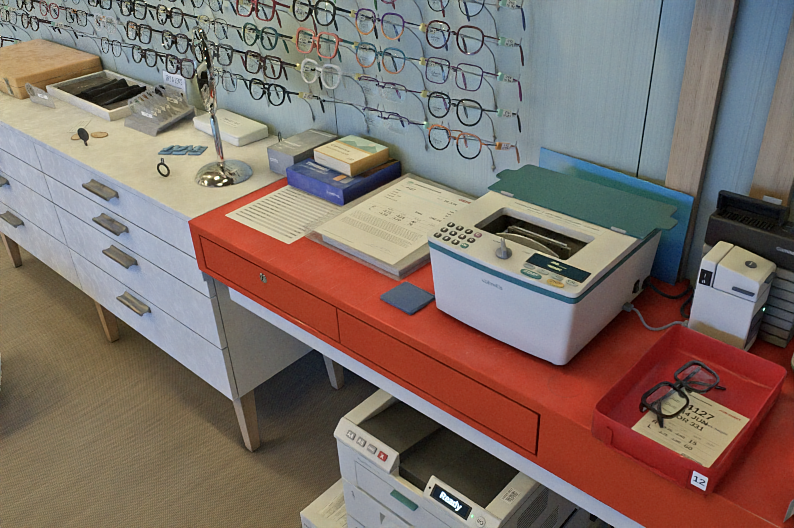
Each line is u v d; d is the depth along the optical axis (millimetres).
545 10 1243
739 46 1054
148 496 1875
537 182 1261
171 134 1989
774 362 1072
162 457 1990
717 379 1007
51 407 2184
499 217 1225
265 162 1794
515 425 1079
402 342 1192
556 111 1314
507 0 1195
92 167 1816
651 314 1187
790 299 1054
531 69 1313
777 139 1052
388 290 1282
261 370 1879
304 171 1618
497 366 1092
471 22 1359
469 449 1370
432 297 1246
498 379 1067
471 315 1147
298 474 1916
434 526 1283
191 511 1828
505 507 1203
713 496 876
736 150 1121
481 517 1194
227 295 1704
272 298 1432
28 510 1854
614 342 1129
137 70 2330
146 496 1875
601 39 1195
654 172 1232
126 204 1771
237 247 1441
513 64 1335
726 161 1139
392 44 1520
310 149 1693
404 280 1307
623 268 1095
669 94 1156
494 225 1221
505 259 1064
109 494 1887
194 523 1796
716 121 1123
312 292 1316
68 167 1934
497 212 1191
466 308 1148
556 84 1290
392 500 1349
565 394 1033
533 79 1319
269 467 1941
